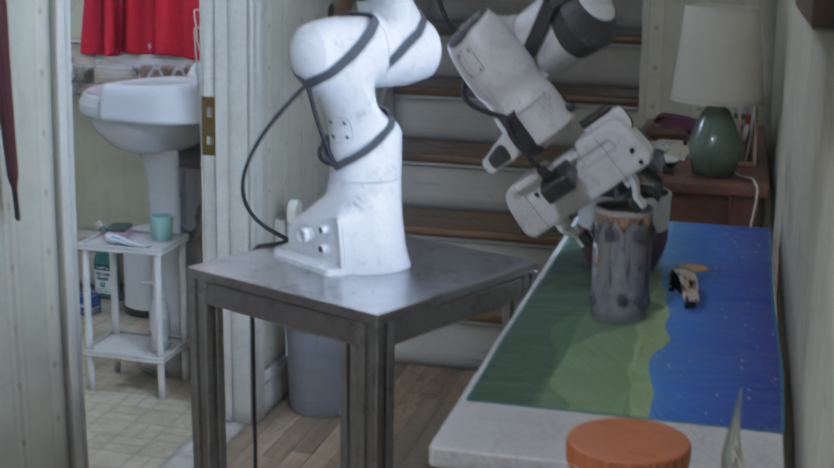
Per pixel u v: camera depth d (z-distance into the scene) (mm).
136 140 3621
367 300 1872
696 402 1423
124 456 3262
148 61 4453
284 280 1969
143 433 3416
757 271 1983
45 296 2383
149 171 3781
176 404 3632
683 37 2706
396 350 4020
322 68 1902
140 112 3461
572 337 1647
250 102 3306
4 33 2082
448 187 4388
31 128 2290
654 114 3668
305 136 3769
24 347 2320
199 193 3938
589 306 1786
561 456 1275
